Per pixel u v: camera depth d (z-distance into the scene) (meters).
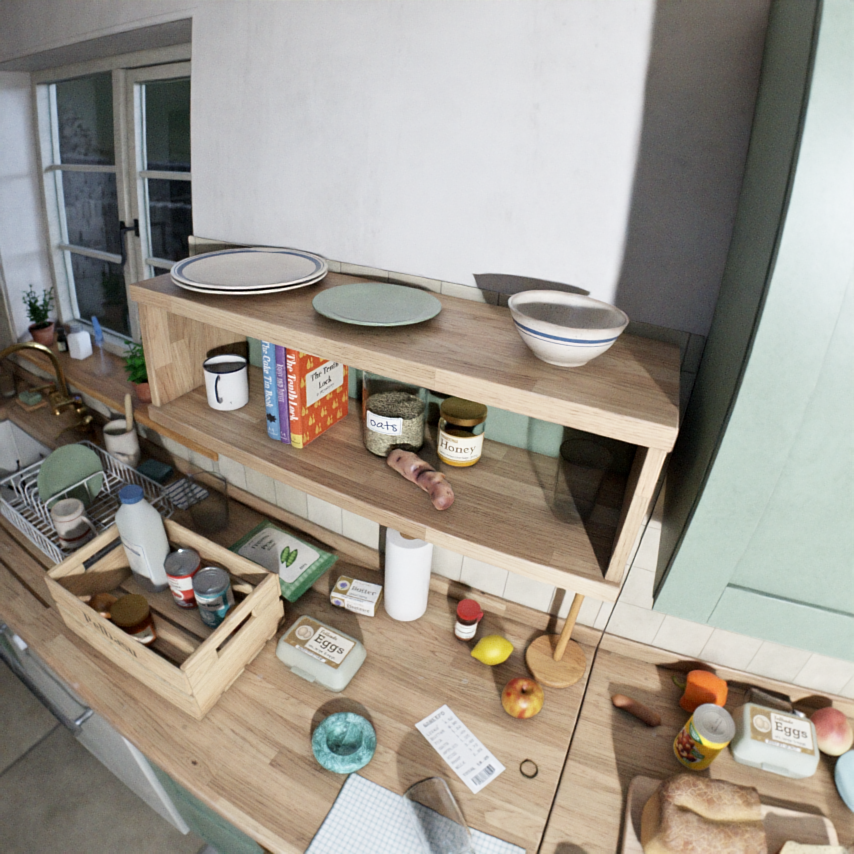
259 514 1.277
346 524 1.155
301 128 0.897
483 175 0.788
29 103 1.566
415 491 0.749
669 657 0.893
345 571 1.129
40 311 1.686
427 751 0.741
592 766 0.718
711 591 0.487
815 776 0.664
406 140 0.822
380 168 0.857
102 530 1.129
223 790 0.638
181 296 0.761
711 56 0.596
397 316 0.724
